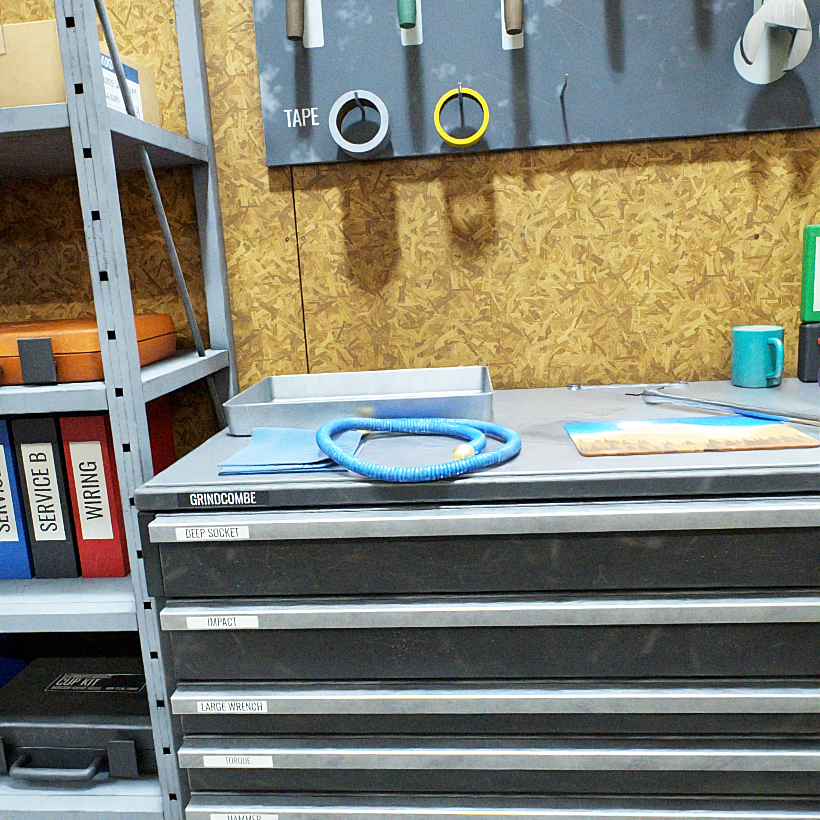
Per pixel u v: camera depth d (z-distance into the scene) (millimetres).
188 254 1443
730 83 1287
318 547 909
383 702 911
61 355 1086
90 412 1266
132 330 1036
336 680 946
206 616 909
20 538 1223
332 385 1400
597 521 845
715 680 899
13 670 1491
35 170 1329
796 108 1285
